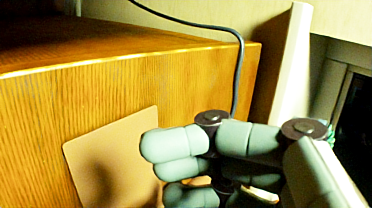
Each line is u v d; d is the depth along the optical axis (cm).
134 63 19.1
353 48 43.8
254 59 35.3
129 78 19.2
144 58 19.7
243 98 36.7
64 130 16.1
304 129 6.9
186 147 8.3
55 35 32.4
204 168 9.6
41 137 14.8
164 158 8.3
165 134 8.3
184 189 9.8
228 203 9.6
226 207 9.7
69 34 33.9
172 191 9.7
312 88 47.3
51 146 15.6
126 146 20.7
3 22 50.9
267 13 36.9
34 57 19.6
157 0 52.7
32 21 53.5
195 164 9.5
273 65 38.5
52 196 16.7
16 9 72.0
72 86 15.6
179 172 9.4
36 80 13.5
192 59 24.5
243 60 32.8
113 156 19.9
